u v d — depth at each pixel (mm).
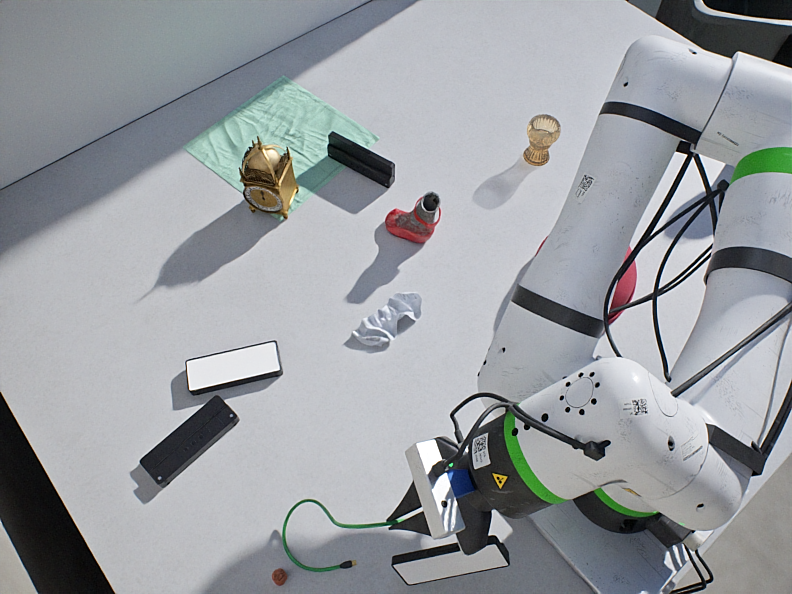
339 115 1381
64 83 1205
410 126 1369
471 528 682
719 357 618
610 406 552
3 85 1132
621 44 1516
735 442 605
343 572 921
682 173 833
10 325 1113
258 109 1386
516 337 809
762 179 705
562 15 1567
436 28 1534
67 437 1014
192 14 1285
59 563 1123
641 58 773
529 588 914
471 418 1041
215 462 998
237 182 1282
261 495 974
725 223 723
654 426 553
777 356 657
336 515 961
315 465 998
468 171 1307
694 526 637
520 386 801
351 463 1001
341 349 1100
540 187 1289
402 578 895
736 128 741
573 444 563
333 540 943
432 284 1169
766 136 729
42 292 1148
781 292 664
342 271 1180
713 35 1592
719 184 788
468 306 1147
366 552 935
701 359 659
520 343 804
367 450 1012
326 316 1132
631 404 547
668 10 1832
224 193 1269
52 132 1257
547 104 1409
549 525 942
